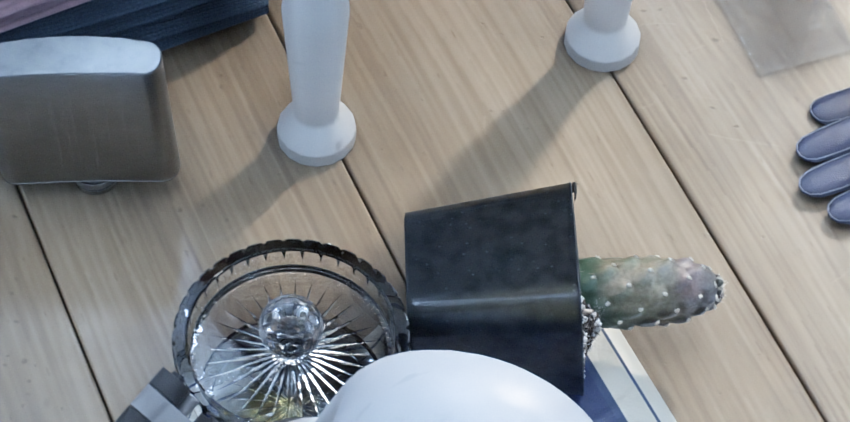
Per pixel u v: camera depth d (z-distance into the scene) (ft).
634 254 3.694
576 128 3.849
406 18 3.986
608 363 3.563
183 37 3.901
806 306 3.642
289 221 3.711
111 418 3.483
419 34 3.965
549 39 3.968
